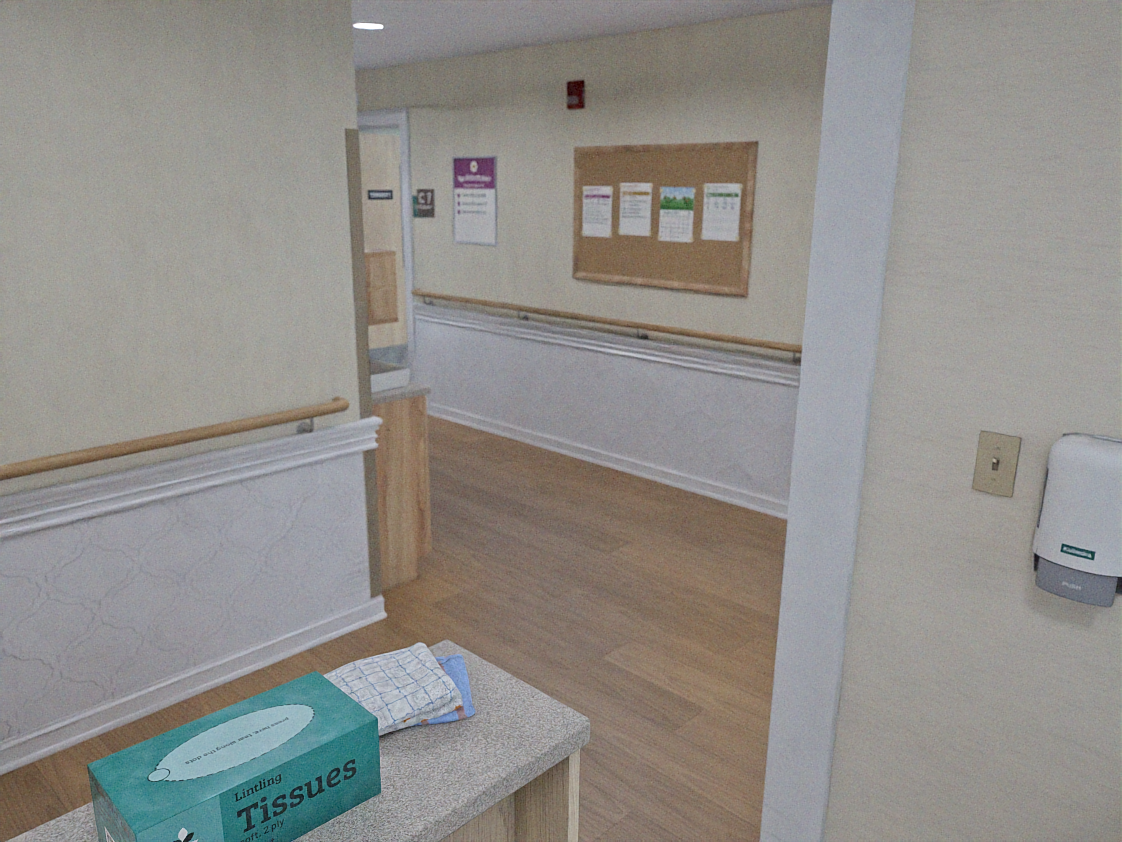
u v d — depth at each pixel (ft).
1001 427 5.151
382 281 11.035
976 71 4.890
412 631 10.889
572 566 12.797
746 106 13.859
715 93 14.199
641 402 16.490
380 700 3.111
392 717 3.050
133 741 8.694
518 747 3.055
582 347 17.234
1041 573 4.880
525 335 18.336
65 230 7.749
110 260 8.067
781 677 6.487
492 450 18.339
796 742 6.502
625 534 13.993
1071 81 4.585
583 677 9.912
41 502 7.979
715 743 8.761
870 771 6.199
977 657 5.508
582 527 14.261
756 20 13.472
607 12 13.390
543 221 17.397
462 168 18.747
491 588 12.072
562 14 13.585
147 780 2.448
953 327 5.235
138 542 8.753
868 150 5.313
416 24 14.572
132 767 2.502
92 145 7.775
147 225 8.245
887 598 5.861
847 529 5.885
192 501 9.084
